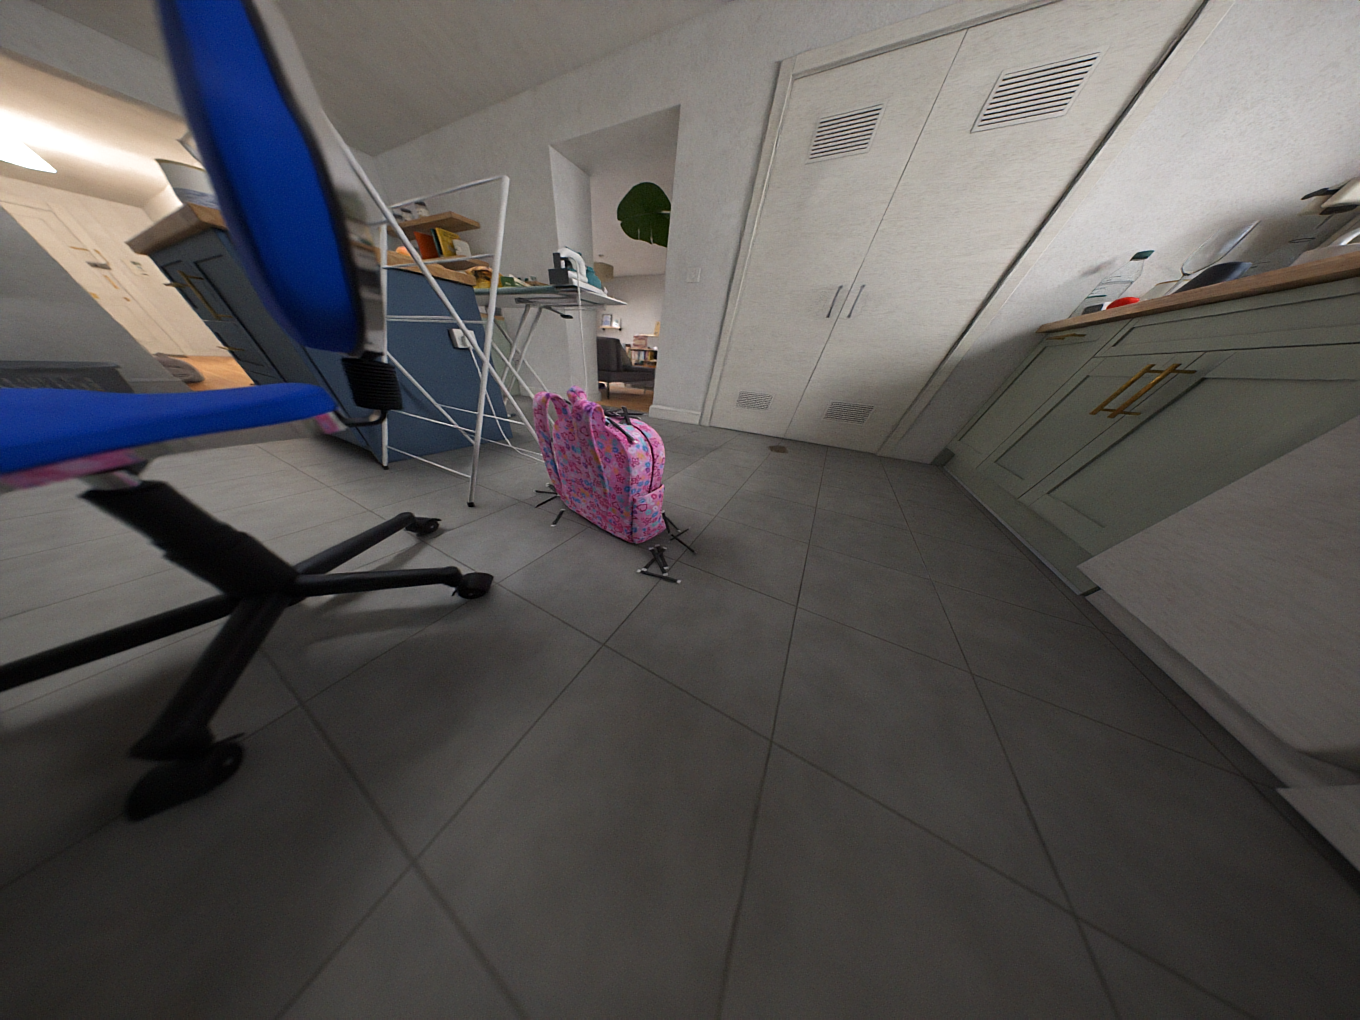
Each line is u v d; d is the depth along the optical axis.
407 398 1.141
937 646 0.553
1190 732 0.442
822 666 0.500
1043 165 1.049
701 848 0.304
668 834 0.311
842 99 1.169
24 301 1.592
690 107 1.376
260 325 0.910
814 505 1.088
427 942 0.246
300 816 0.305
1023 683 0.496
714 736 0.396
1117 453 0.737
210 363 3.792
